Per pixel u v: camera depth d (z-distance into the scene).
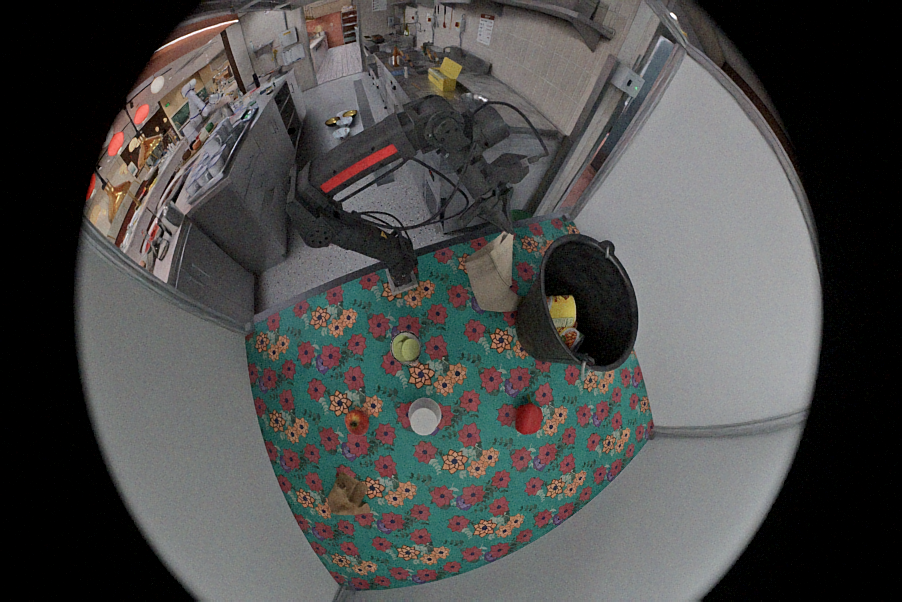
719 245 0.248
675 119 0.227
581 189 2.056
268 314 0.591
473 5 0.820
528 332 0.535
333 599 0.216
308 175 0.233
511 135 0.946
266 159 1.099
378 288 0.653
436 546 0.416
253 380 0.513
